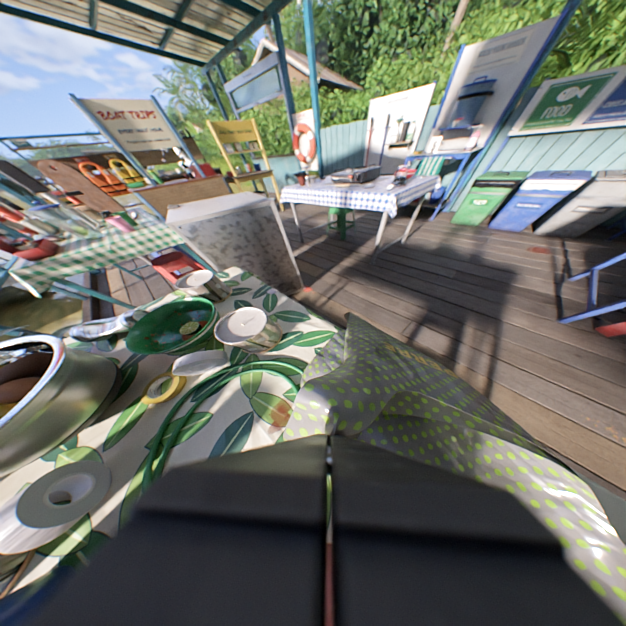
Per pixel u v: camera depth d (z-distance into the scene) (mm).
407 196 1092
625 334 883
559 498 143
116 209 1189
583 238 1576
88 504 165
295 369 260
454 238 1827
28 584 136
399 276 1431
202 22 2360
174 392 248
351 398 100
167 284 1712
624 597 114
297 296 1372
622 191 1245
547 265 1346
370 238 2025
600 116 1290
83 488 177
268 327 261
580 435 627
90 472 186
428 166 1796
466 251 1612
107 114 1517
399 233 2047
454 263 1490
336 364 241
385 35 8603
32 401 166
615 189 1256
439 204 2049
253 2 2085
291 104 2637
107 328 324
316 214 2933
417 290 1283
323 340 300
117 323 321
